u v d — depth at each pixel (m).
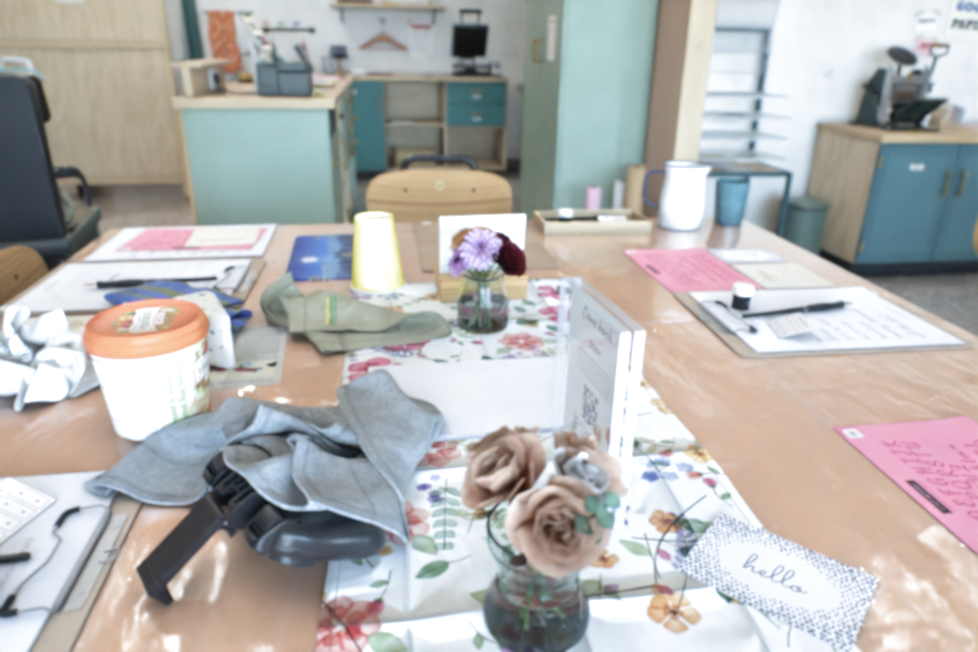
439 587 0.498
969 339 0.952
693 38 2.829
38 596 0.474
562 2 3.088
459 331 0.941
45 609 0.457
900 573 0.521
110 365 0.632
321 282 1.123
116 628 0.458
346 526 0.489
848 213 3.626
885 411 0.757
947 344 0.922
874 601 0.494
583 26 3.104
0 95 1.260
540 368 0.828
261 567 0.515
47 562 0.493
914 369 0.858
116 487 0.578
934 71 3.834
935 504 0.599
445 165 6.036
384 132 5.833
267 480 0.498
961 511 0.590
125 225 4.398
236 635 0.455
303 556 0.470
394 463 0.591
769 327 0.964
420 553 0.531
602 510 0.369
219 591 0.491
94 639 0.449
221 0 5.737
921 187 3.480
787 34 3.631
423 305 1.031
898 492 0.617
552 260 1.251
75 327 0.926
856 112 3.855
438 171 1.812
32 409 0.724
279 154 2.681
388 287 1.075
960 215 3.577
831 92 3.789
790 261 1.287
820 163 3.843
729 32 3.581
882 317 1.009
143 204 4.959
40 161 1.319
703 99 2.932
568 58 3.147
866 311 1.031
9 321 0.763
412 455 0.613
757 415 0.743
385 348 0.883
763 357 0.884
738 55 3.633
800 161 3.915
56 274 1.118
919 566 0.528
